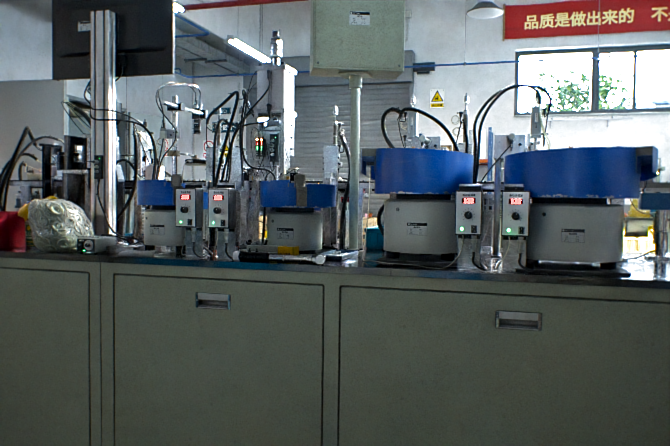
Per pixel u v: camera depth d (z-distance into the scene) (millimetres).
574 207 1567
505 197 1580
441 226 1710
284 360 1748
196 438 1837
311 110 8881
